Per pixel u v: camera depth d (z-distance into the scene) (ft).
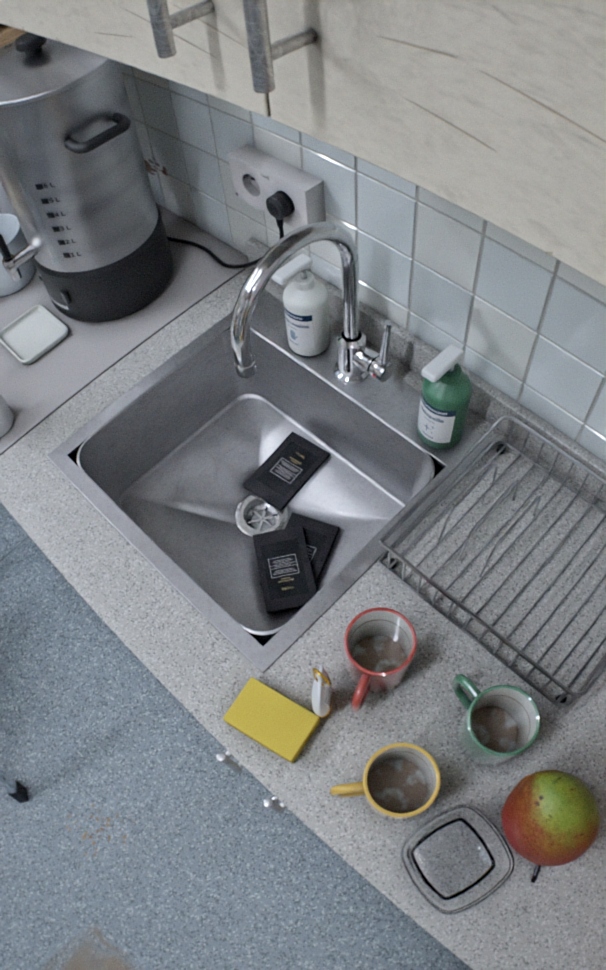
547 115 0.907
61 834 5.052
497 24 0.847
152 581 2.986
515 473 3.164
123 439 3.592
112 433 3.501
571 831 2.016
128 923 4.679
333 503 3.751
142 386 3.532
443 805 2.446
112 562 3.041
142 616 2.905
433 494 3.122
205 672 2.768
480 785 2.475
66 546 3.093
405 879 2.312
